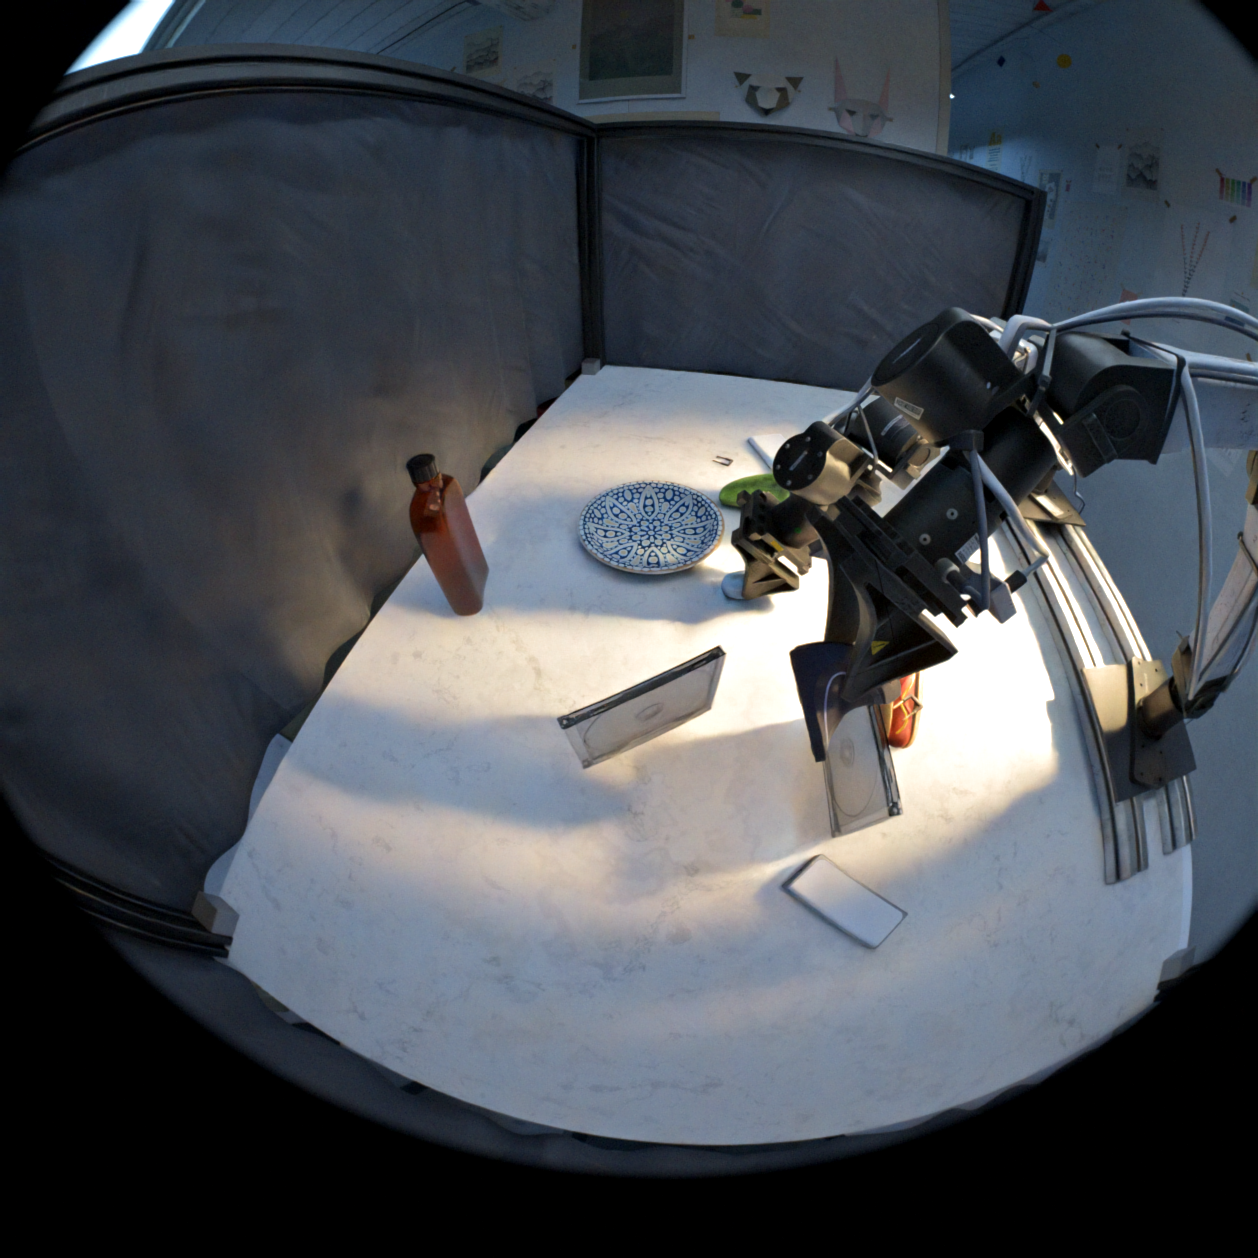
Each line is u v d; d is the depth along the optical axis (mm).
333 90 215
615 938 218
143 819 98
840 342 1031
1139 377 134
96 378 126
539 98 1318
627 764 363
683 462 790
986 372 186
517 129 585
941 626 492
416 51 1129
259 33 406
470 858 266
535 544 610
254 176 203
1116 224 1091
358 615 456
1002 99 1672
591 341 1108
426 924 199
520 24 1062
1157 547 1004
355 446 442
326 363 378
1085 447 161
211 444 251
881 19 844
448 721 383
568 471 759
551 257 848
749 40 1047
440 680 422
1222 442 121
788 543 455
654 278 1015
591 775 352
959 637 475
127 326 146
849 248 880
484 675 434
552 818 312
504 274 698
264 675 307
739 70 1147
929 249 828
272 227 248
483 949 191
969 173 652
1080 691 362
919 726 382
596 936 218
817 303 987
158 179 113
